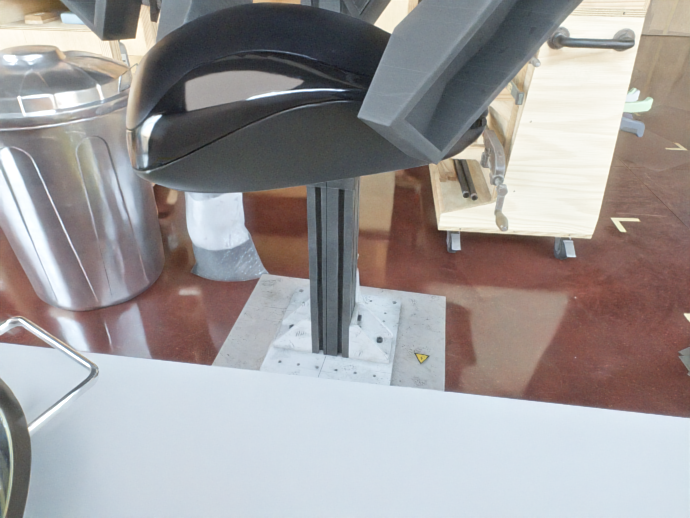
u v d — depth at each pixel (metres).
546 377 1.361
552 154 1.592
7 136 1.184
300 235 1.979
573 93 1.478
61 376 0.352
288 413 0.328
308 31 0.113
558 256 1.834
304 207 2.182
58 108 1.196
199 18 0.118
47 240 1.376
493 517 0.272
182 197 2.244
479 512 0.274
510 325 1.541
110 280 1.520
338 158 0.120
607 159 1.585
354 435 0.315
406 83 0.096
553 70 1.446
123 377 0.352
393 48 0.099
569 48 1.409
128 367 0.361
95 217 1.390
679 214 2.185
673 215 2.176
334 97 0.109
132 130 0.113
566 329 1.529
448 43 0.092
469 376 1.359
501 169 1.555
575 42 1.321
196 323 1.524
